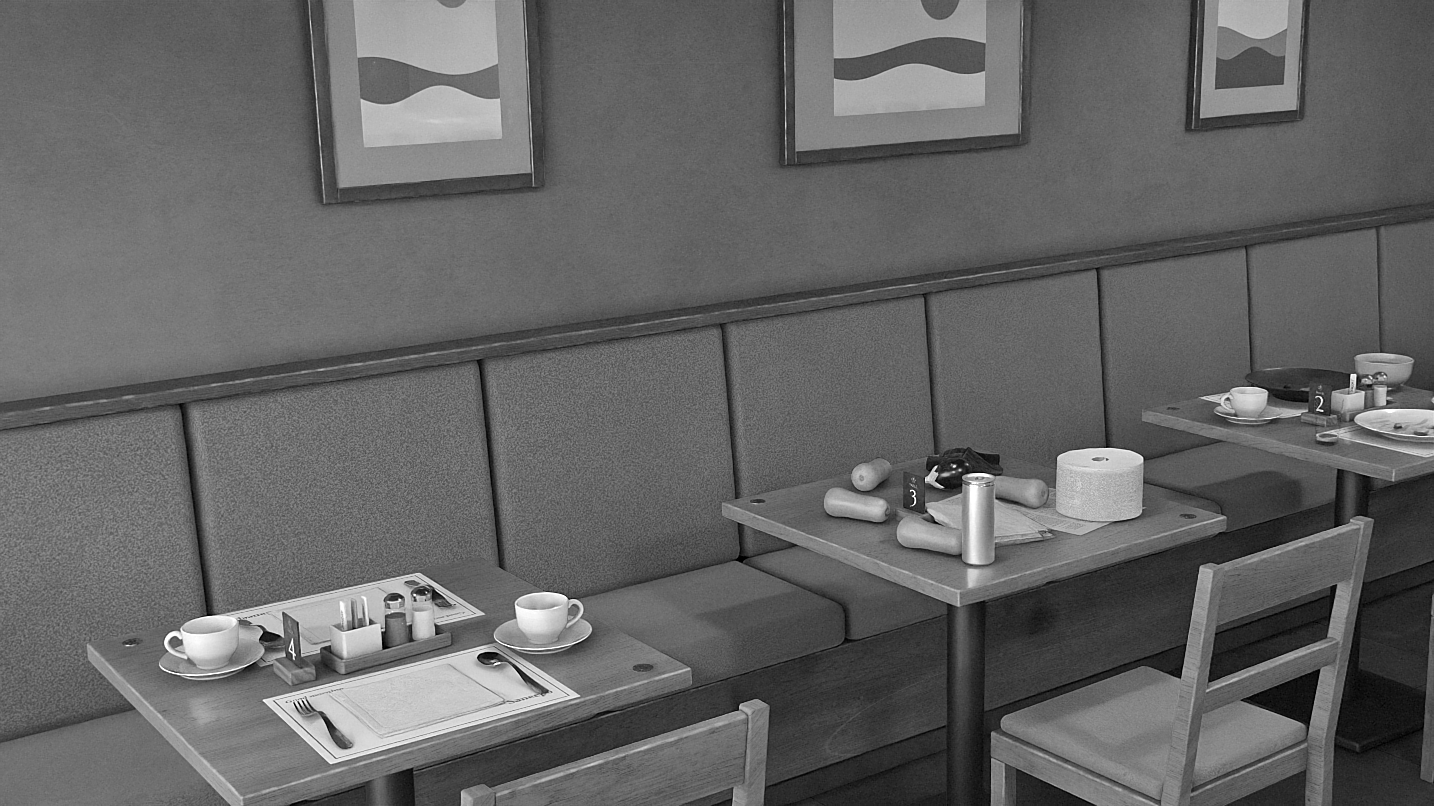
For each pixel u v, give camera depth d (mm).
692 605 3671
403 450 3454
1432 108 5497
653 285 3864
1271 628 4689
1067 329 4537
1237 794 2888
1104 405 4669
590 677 2539
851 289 4124
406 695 2483
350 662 2574
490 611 2832
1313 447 3756
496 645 2676
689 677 2569
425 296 3538
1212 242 4826
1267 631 4681
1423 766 3809
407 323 3524
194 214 3231
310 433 3338
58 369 3134
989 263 4470
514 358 3589
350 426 3385
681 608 3654
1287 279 5055
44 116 3047
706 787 2117
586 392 3693
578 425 3687
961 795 3450
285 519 3320
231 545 3262
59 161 3075
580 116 3680
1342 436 3842
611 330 3700
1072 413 4569
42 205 3070
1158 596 4302
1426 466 3635
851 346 4113
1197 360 4848
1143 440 4739
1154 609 4301
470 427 3537
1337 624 2901
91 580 3117
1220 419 4025
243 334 3325
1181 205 4874
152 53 3137
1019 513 3258
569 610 2827
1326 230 5122
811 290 4123
